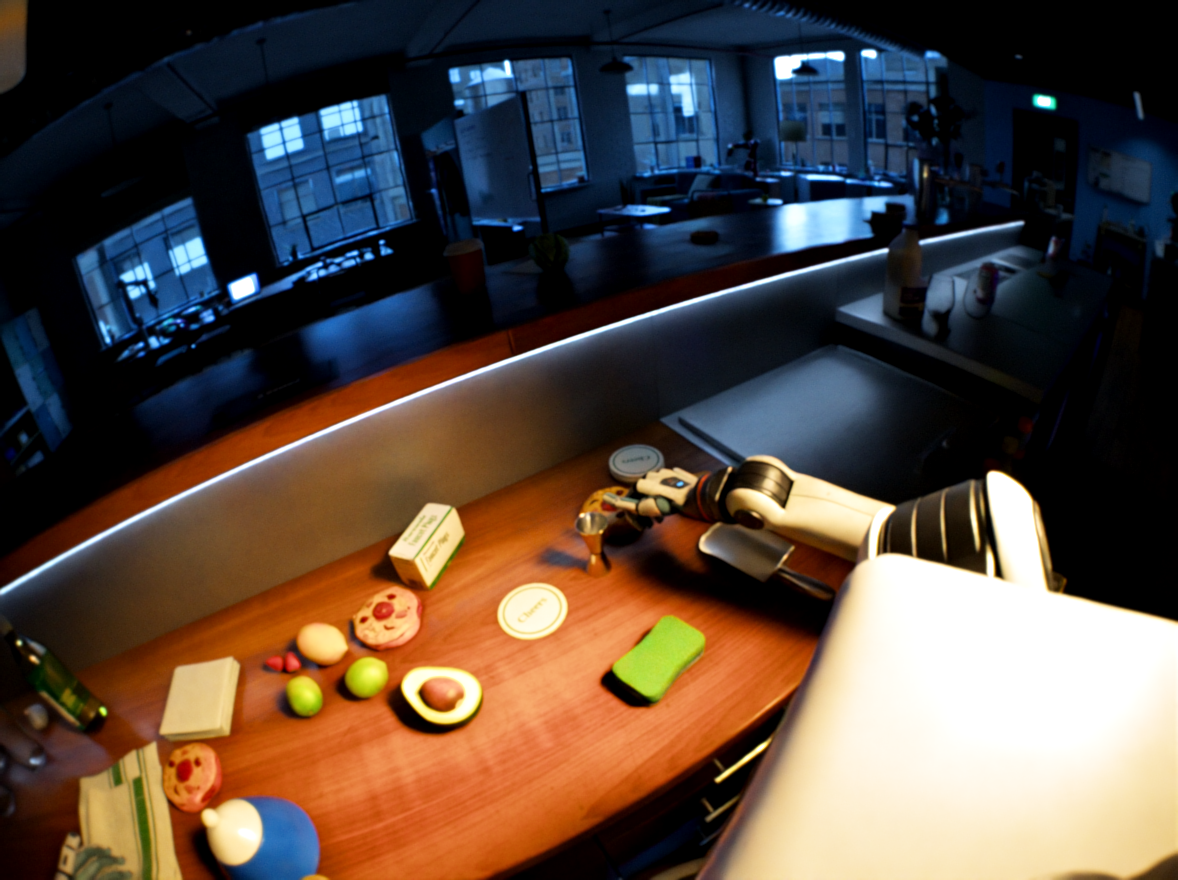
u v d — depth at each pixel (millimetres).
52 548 464
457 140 3868
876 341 1106
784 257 976
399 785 454
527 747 490
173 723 477
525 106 2935
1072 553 1332
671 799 599
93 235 3892
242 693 555
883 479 753
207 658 606
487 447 847
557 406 883
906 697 94
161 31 1388
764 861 73
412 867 371
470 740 502
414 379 707
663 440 957
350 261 4331
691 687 530
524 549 760
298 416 636
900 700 94
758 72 7324
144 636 624
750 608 610
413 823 415
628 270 960
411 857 381
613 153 7274
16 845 208
